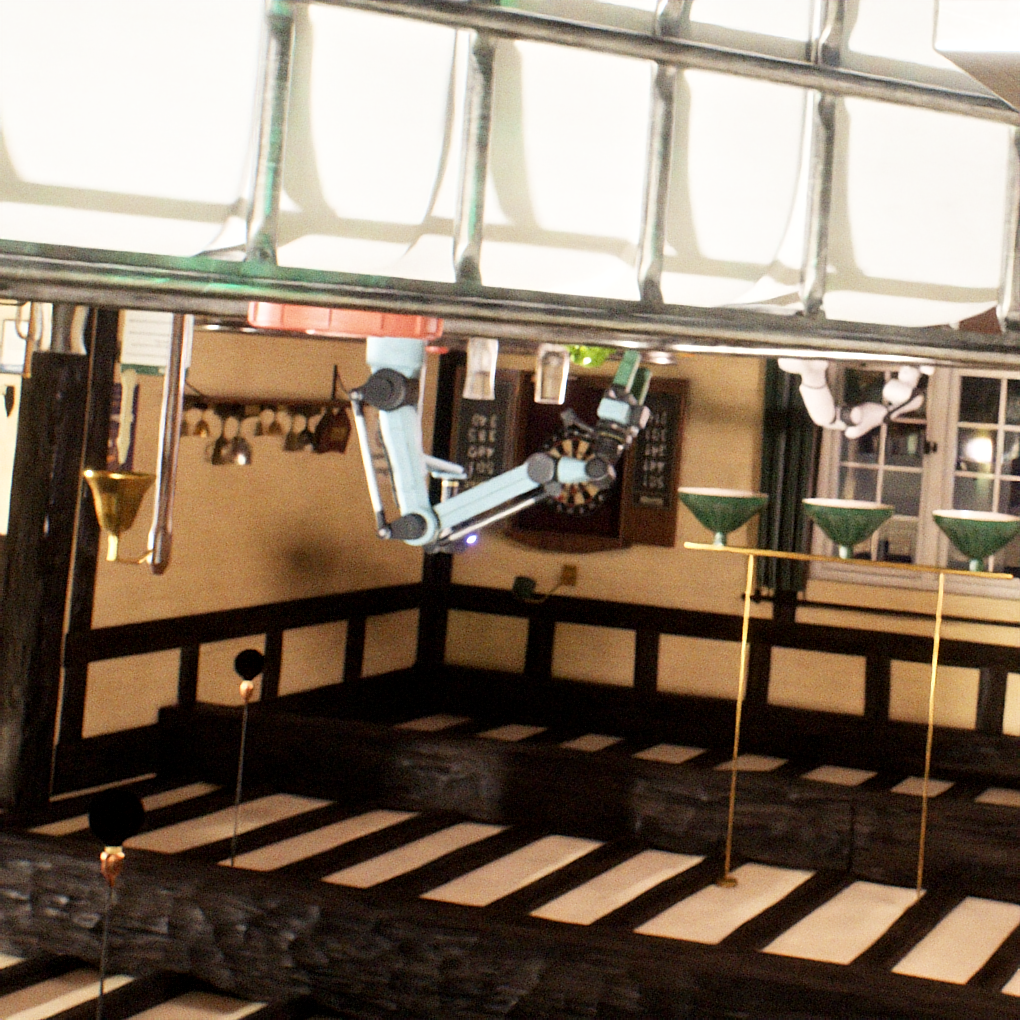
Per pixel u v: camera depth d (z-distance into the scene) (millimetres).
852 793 7082
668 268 1686
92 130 1384
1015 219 1810
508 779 7412
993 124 1822
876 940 6130
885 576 9251
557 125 1590
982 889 6851
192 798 7360
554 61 1580
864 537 6707
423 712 9580
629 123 1625
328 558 8977
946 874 6889
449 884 6555
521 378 9690
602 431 3414
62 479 7233
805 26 1705
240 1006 5194
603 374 9669
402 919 5147
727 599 9405
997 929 6490
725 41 1660
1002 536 6511
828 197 1691
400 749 7544
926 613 9014
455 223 1511
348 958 5155
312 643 8893
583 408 9675
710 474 9469
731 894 6689
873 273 1787
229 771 7752
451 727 9150
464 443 9657
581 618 9610
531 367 9789
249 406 8062
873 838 6973
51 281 1327
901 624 9141
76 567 7340
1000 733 8947
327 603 8960
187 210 1453
